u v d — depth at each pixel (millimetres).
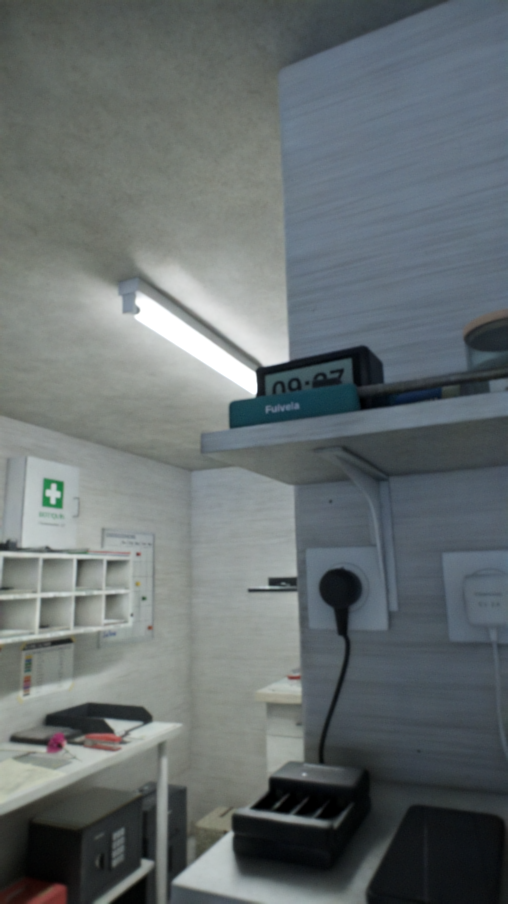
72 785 2499
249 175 996
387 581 590
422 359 623
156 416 2442
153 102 839
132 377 1968
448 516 582
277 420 468
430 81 683
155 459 3307
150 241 1182
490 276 610
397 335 640
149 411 2368
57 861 2035
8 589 2045
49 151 929
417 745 554
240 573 3430
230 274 1318
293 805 473
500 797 511
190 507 3644
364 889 366
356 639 596
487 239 619
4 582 2206
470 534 570
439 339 620
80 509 2739
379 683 579
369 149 699
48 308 1460
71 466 2555
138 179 999
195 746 3341
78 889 1981
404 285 648
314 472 578
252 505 3482
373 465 549
